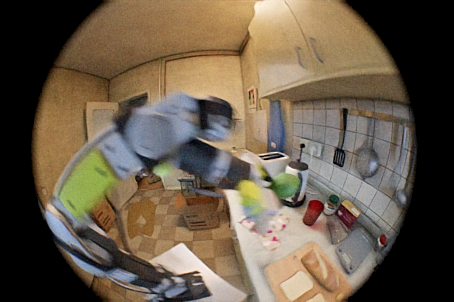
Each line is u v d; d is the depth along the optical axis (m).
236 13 0.601
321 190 0.516
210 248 0.948
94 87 0.857
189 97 0.114
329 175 0.471
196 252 0.885
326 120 0.463
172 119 0.105
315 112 0.538
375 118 0.139
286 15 0.168
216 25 0.840
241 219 0.460
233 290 0.169
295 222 0.379
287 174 0.202
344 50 0.078
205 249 0.933
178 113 0.109
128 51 0.802
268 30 0.334
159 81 1.521
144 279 0.067
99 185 0.055
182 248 0.355
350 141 0.315
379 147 0.136
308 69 0.247
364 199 0.196
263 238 0.341
